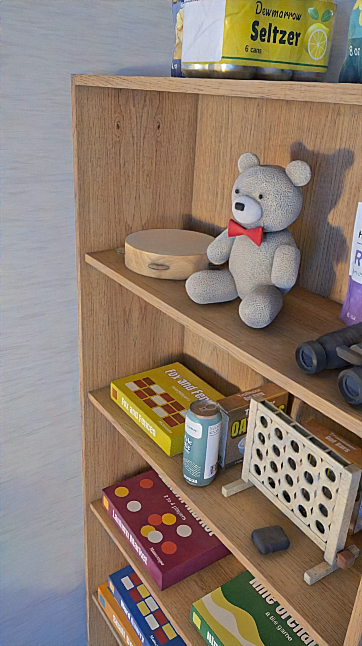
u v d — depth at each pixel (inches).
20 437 49.34
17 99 38.45
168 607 44.16
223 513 35.97
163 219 47.04
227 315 33.34
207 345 50.65
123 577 57.10
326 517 31.45
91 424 50.85
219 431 36.82
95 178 41.79
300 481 32.80
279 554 33.02
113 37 40.87
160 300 35.07
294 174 30.18
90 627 62.13
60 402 50.56
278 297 31.88
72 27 38.86
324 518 31.50
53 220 43.44
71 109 40.99
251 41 26.54
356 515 33.98
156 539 47.74
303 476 32.52
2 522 51.76
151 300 36.04
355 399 24.17
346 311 32.97
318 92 20.97
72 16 38.59
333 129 34.16
